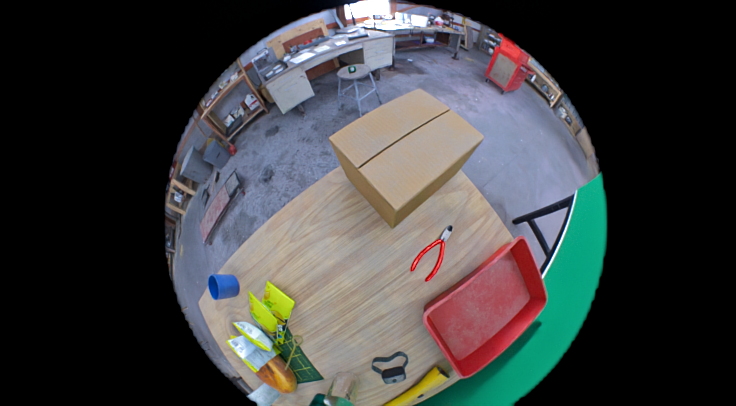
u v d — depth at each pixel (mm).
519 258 371
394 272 391
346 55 1379
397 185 256
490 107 1612
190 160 930
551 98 1586
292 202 431
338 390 247
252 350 234
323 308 372
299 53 974
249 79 1095
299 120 1556
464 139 276
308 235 411
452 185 438
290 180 1387
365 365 338
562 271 362
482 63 1994
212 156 1189
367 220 418
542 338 239
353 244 406
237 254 399
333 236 410
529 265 341
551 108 1856
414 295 379
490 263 325
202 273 1176
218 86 695
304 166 1415
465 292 373
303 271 392
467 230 411
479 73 1843
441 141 274
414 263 385
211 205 1256
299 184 1376
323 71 1742
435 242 395
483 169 1398
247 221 1309
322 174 1392
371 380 326
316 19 735
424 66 1804
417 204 364
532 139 1530
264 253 401
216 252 1239
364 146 272
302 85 1160
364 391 315
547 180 1391
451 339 347
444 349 286
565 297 267
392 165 263
